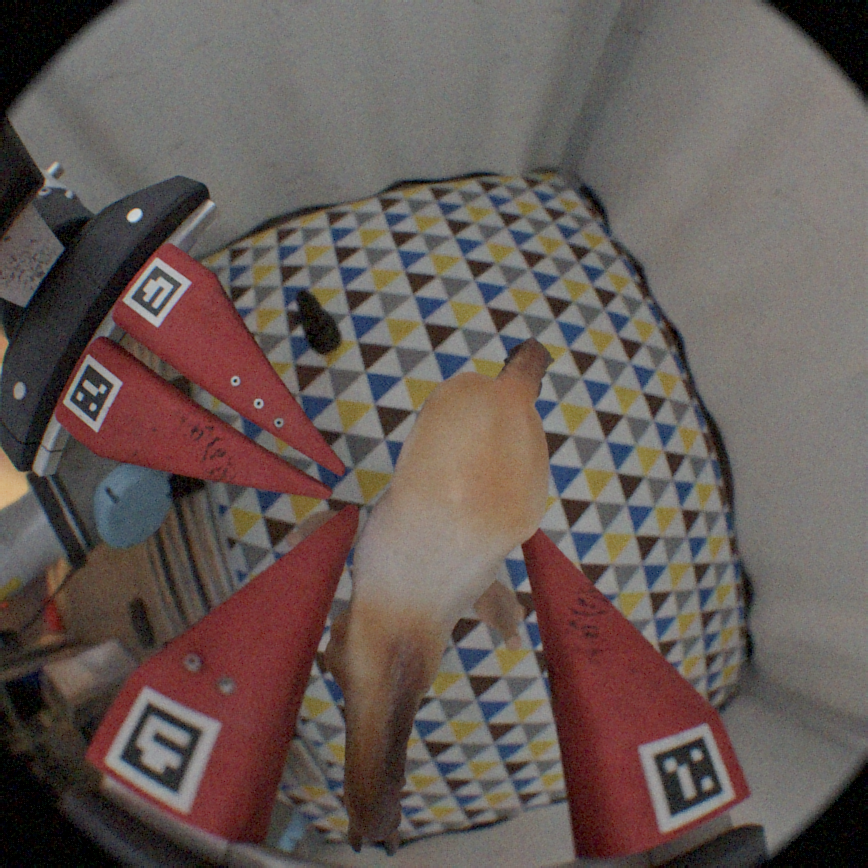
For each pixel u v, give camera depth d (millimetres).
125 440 71
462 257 490
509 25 228
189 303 79
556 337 470
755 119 162
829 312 193
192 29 116
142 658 983
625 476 436
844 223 131
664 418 456
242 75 216
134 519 206
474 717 364
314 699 359
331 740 344
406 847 285
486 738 356
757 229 251
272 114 297
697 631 392
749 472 404
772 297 274
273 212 491
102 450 67
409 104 360
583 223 522
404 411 440
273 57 207
